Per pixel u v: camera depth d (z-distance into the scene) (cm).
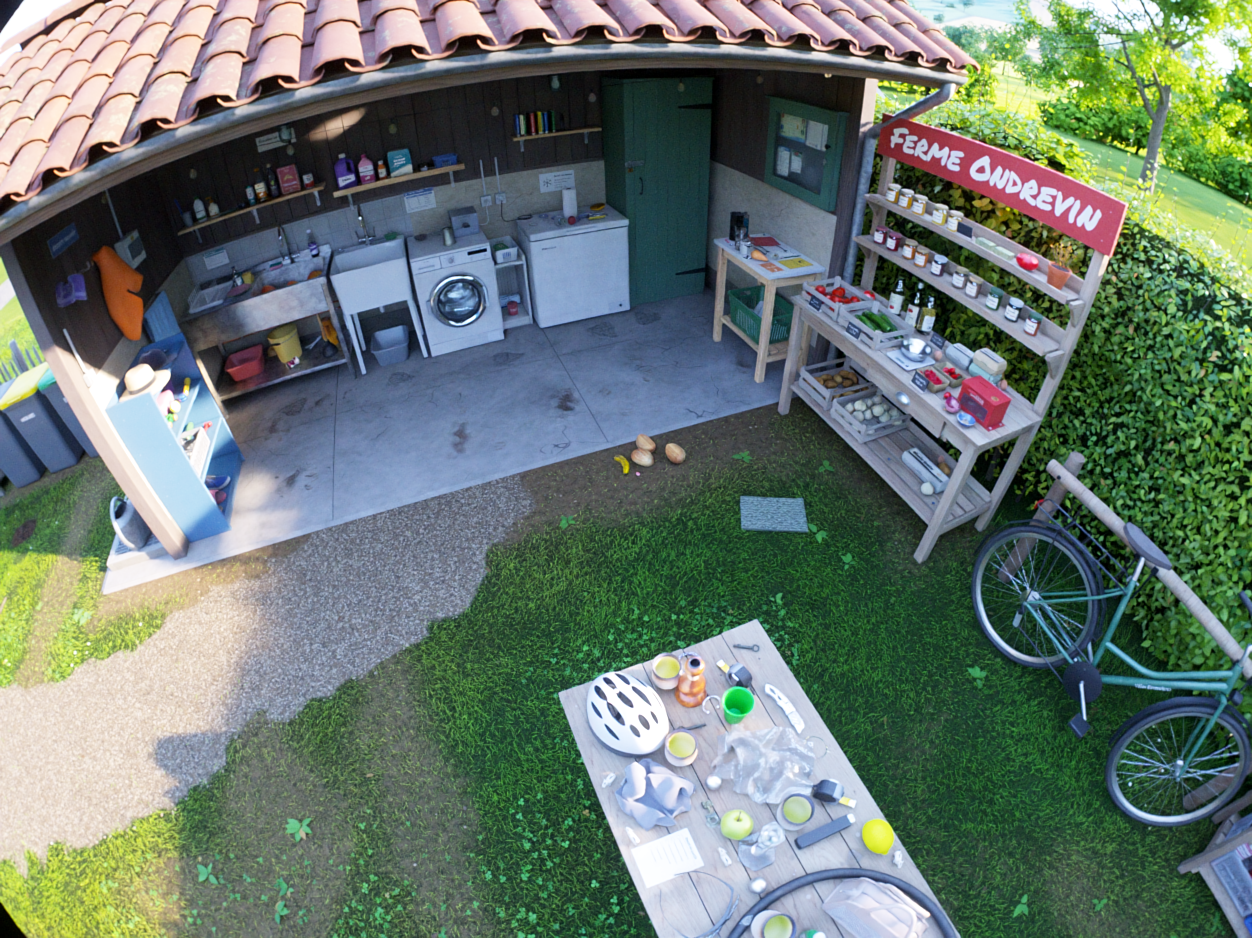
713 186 452.2
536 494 321.4
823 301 302.7
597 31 164.5
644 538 296.6
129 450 237.1
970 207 274.5
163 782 180.9
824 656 242.1
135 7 135.7
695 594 269.9
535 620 259.4
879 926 91.2
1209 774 162.3
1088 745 192.9
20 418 293.3
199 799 179.1
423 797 194.6
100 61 120.1
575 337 450.9
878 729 214.0
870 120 279.3
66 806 156.6
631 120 380.8
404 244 399.7
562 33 156.6
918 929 88.3
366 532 299.4
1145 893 135.6
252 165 328.2
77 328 197.8
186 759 191.7
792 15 194.5
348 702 223.6
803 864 115.7
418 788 197.3
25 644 218.4
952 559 279.1
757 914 105.7
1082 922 136.2
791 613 260.1
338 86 138.4
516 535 298.6
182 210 320.8
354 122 343.7
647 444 340.5
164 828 165.1
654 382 401.0
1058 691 216.1
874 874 109.8
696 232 464.1
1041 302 248.9
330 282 394.2
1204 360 169.2
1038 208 200.0
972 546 284.3
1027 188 201.3
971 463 232.1
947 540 289.7
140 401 226.4
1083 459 208.5
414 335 464.1
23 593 246.4
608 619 260.0
